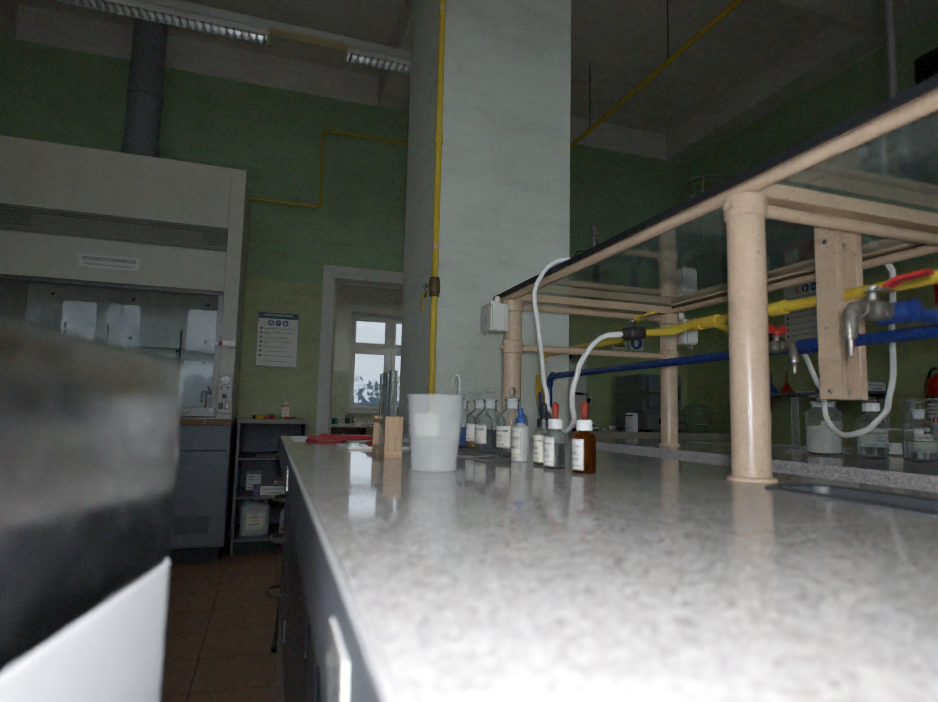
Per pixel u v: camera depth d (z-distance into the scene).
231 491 4.284
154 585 0.340
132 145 4.160
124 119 4.478
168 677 2.131
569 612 0.273
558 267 1.516
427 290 2.435
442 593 0.298
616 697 0.192
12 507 0.207
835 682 0.206
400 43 4.247
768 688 0.200
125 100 4.492
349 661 0.264
